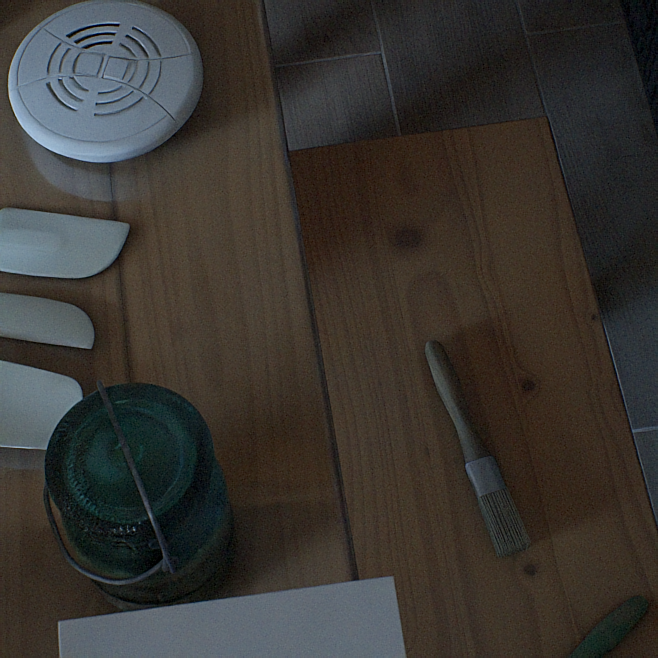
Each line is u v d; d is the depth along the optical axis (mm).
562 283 1379
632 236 1888
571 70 2013
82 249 997
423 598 1242
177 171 1034
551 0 2070
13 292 992
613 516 1271
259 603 666
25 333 963
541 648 1220
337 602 666
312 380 956
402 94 2002
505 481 1289
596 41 2035
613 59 2020
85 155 1009
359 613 663
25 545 909
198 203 1022
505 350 1348
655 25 1920
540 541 1263
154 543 786
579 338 1352
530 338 1353
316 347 970
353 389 1334
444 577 1250
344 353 1351
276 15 2070
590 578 1246
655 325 1828
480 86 2004
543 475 1291
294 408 947
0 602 892
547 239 1402
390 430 1314
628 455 1297
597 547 1259
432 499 1283
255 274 994
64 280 996
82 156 1011
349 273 1390
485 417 1318
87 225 1007
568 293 1374
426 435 1311
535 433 1309
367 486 1290
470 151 1451
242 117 1055
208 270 997
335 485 923
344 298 1378
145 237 1010
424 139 1459
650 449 1751
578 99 1990
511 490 1285
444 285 1381
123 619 665
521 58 2024
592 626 1227
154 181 1031
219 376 959
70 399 937
